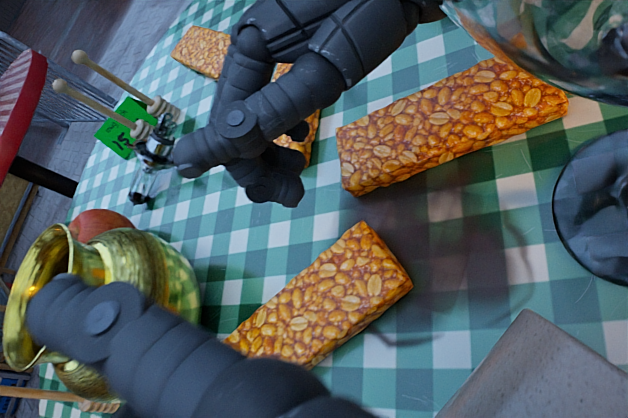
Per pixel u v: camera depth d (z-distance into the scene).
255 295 0.254
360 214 0.231
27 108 0.981
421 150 0.206
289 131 0.196
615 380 0.079
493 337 0.169
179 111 0.396
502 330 0.168
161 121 0.332
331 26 0.128
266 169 0.167
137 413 0.051
